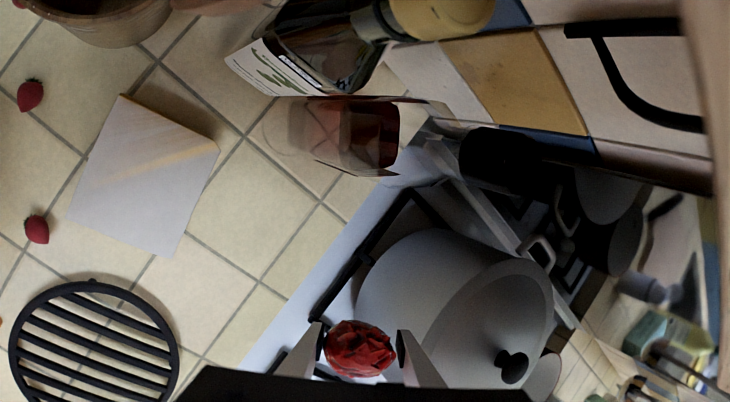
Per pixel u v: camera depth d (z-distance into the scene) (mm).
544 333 474
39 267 319
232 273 415
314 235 450
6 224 297
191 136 322
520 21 246
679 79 187
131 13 187
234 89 374
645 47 189
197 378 110
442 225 567
